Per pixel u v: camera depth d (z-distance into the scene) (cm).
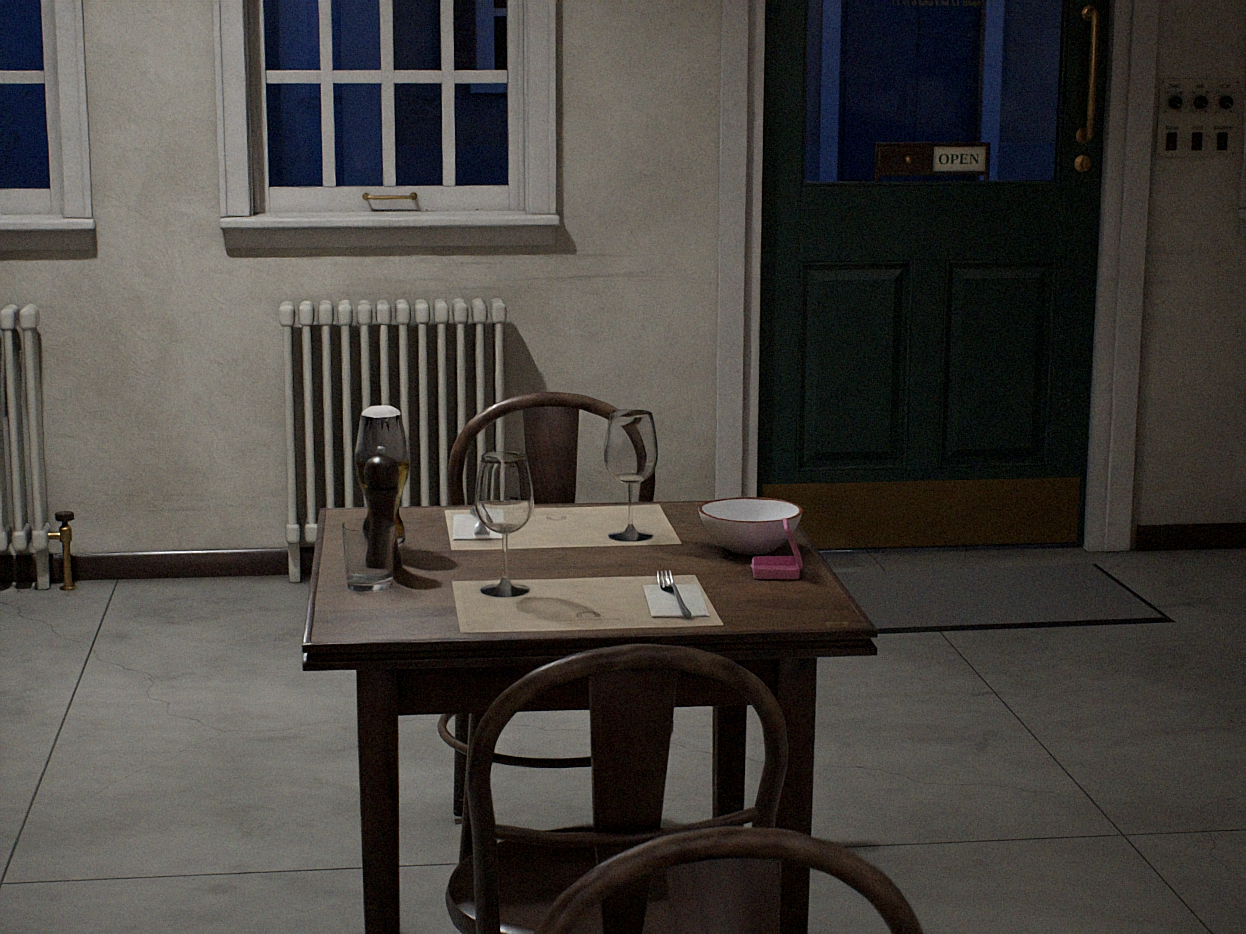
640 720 266.9
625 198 612.3
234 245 600.6
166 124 593.1
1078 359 642.2
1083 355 642.2
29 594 601.1
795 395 634.3
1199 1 619.9
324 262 606.1
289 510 605.0
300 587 609.0
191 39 589.2
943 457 645.3
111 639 560.6
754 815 275.1
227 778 463.7
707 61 606.9
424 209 616.2
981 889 408.7
